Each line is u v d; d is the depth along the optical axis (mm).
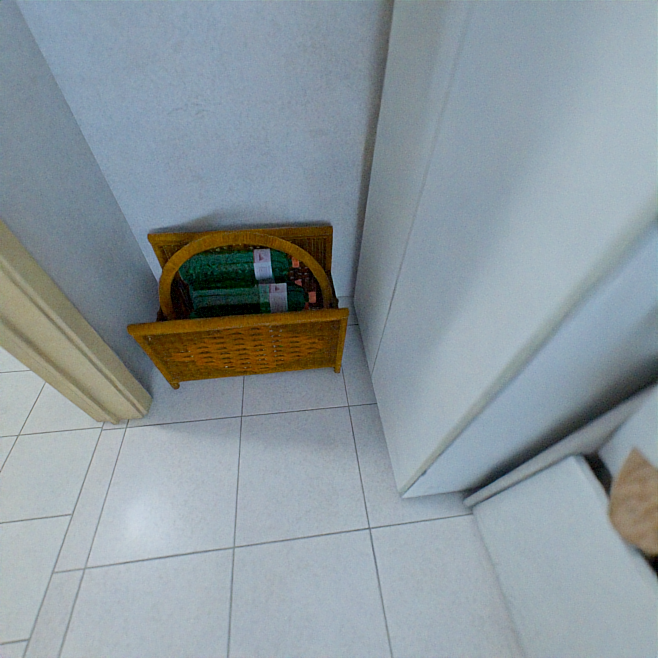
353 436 863
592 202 213
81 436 832
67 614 615
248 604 635
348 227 979
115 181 794
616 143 195
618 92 192
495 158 307
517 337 294
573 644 481
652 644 367
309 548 698
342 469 807
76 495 745
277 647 598
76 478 768
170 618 618
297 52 647
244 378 964
